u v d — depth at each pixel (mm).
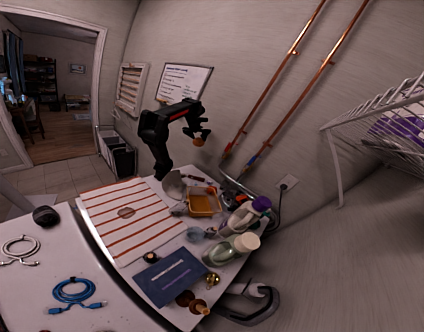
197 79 640
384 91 242
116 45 849
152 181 622
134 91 1056
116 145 1384
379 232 191
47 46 1468
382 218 210
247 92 536
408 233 127
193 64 604
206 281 313
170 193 594
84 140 1932
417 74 146
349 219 317
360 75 265
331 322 103
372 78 246
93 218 352
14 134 702
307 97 410
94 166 1572
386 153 229
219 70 555
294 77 400
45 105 2449
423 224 110
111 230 350
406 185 194
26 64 1415
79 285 183
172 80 742
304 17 242
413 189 170
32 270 145
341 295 142
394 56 163
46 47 1470
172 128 926
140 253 329
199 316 221
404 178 210
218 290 304
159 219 463
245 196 585
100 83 1089
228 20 387
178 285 239
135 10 611
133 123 1276
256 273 464
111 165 1574
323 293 176
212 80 602
